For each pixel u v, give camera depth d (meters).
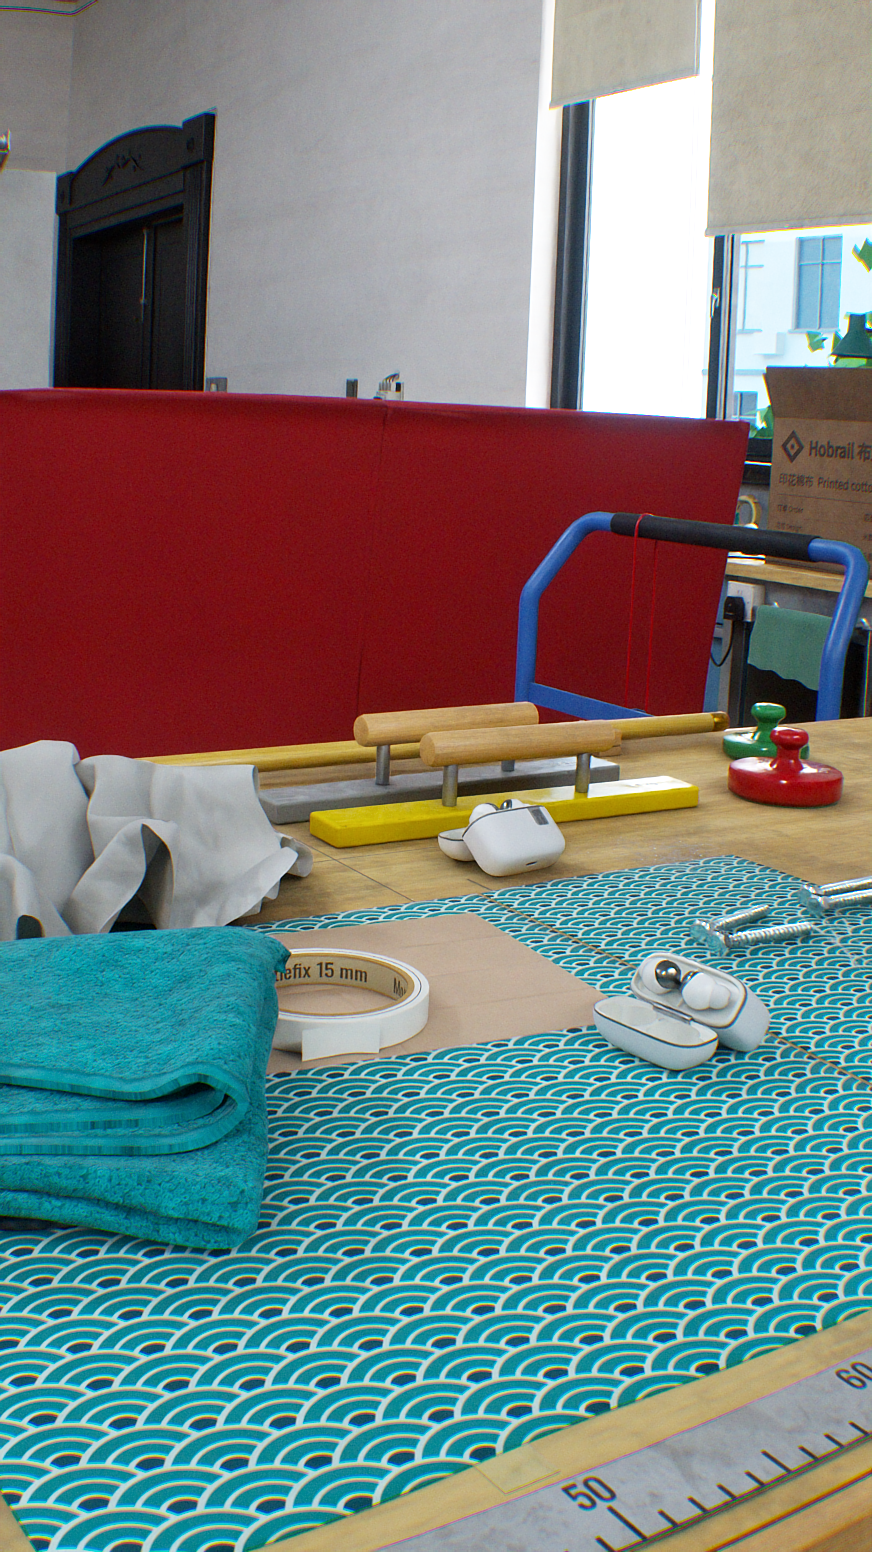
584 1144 0.574
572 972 0.763
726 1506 0.363
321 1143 0.566
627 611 2.757
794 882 0.935
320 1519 0.355
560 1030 0.687
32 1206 0.468
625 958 0.786
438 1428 0.396
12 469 2.327
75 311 9.230
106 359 9.232
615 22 4.719
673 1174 0.550
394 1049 0.657
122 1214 0.473
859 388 3.237
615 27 4.722
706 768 1.258
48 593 2.433
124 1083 0.509
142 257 8.650
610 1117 0.598
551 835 0.935
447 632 2.671
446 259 5.647
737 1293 0.469
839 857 0.998
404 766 1.217
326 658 2.626
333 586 2.573
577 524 2.158
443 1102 0.607
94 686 2.522
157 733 2.582
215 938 0.612
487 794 1.065
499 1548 0.346
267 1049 0.564
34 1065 0.517
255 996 0.564
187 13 7.525
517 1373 0.423
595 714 2.074
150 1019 0.558
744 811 1.115
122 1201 0.466
